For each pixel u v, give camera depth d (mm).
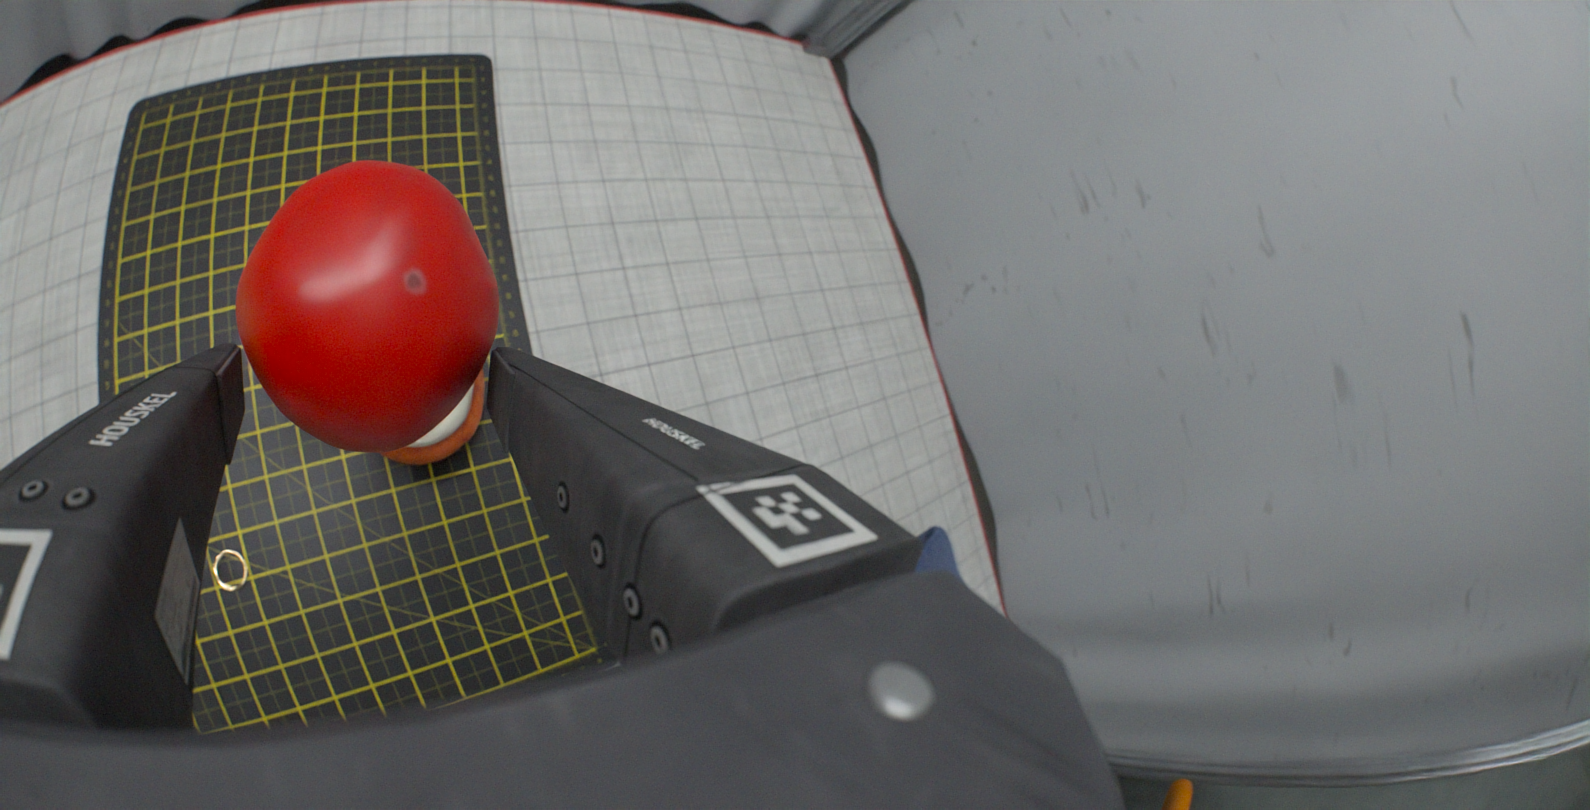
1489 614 210
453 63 312
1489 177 174
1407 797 1052
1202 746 442
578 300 358
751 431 427
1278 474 367
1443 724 234
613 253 380
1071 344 479
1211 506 416
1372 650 300
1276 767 354
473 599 278
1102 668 518
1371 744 294
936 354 586
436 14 305
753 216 469
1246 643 400
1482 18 129
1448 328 234
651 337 389
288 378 71
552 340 342
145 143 152
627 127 404
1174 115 364
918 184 556
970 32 468
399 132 284
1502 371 199
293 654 200
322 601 220
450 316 91
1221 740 425
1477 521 223
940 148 528
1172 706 454
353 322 75
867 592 57
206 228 193
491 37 335
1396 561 283
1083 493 515
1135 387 446
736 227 455
